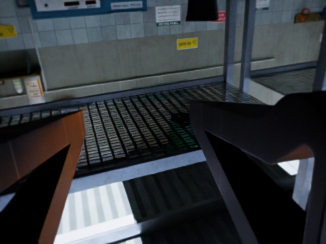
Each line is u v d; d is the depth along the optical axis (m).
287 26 3.650
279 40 3.693
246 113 0.071
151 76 3.270
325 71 0.676
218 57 3.490
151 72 3.273
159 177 3.401
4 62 2.730
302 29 3.747
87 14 2.242
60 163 0.091
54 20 2.733
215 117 0.089
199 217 2.754
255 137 0.065
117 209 2.973
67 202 3.033
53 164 0.090
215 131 0.091
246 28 1.073
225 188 0.088
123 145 0.715
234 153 0.093
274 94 4.024
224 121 0.082
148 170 0.614
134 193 3.129
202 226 2.706
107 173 0.583
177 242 2.568
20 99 2.910
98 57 3.007
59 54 2.867
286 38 3.718
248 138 0.069
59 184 0.086
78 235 2.339
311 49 3.930
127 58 3.115
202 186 3.235
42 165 0.090
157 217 2.573
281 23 3.602
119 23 2.944
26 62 2.692
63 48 2.857
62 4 2.105
